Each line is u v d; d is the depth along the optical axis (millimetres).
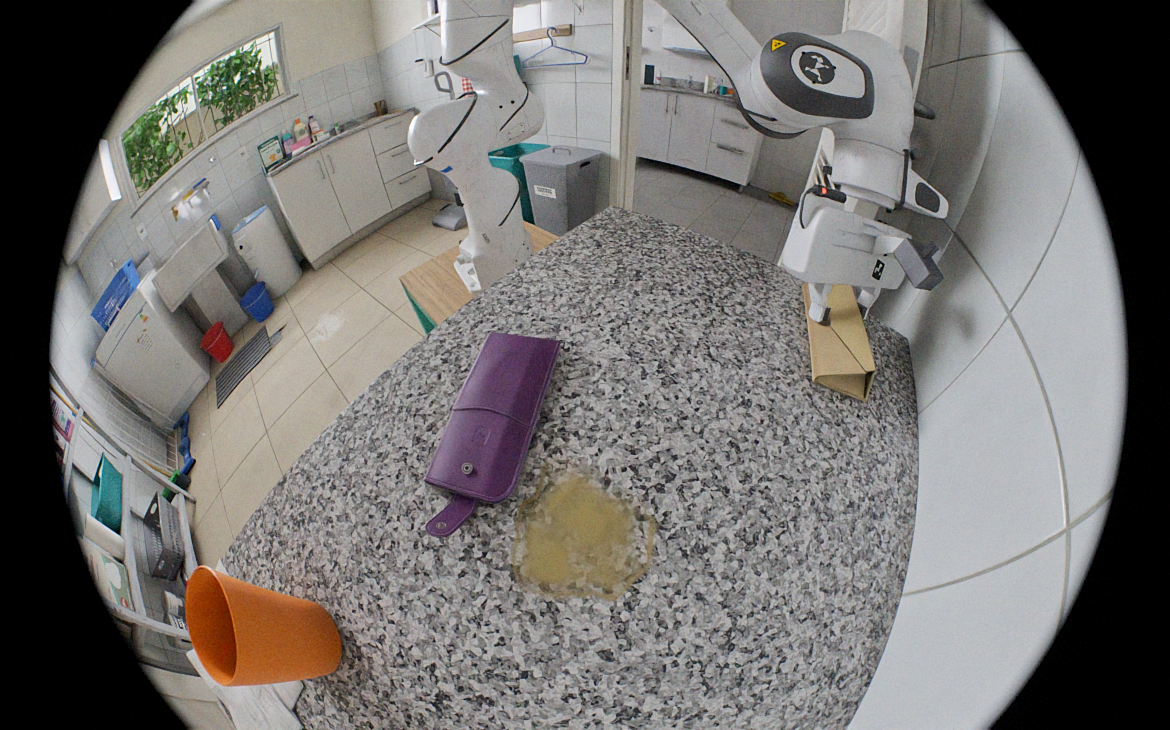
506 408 231
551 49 1022
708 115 2087
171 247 789
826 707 89
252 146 1074
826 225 211
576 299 328
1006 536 55
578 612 157
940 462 164
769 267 377
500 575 170
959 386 169
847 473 202
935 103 198
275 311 1558
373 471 209
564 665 135
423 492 202
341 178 1604
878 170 172
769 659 126
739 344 289
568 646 143
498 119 402
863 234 221
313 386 1164
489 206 508
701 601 158
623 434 234
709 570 170
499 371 252
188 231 893
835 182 226
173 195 627
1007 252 103
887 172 168
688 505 199
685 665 132
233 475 831
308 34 813
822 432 227
